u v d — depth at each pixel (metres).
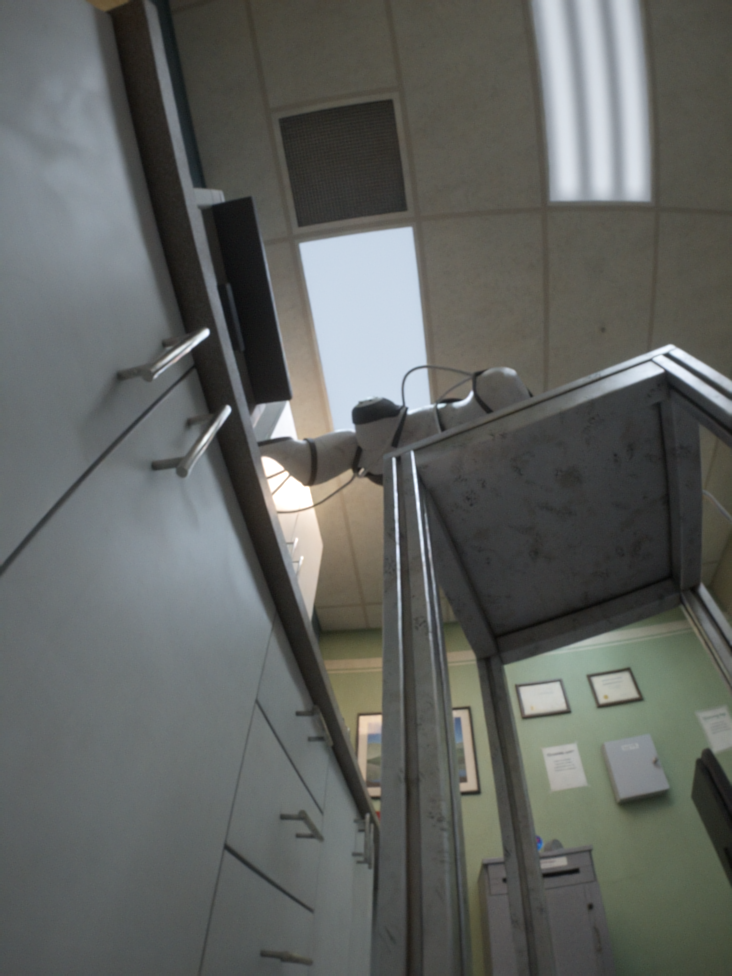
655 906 1.560
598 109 1.621
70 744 0.254
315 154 1.841
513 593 0.698
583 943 1.266
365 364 2.394
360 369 2.410
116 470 0.355
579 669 2.865
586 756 2.351
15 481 0.245
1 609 0.222
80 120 0.292
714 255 1.908
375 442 1.068
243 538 0.628
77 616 0.287
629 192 1.813
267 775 0.587
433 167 1.848
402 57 1.580
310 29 1.521
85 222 0.314
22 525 0.247
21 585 0.240
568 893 1.454
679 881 1.620
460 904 0.195
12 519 0.240
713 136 1.586
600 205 1.864
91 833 0.249
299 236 2.051
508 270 2.085
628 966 1.365
